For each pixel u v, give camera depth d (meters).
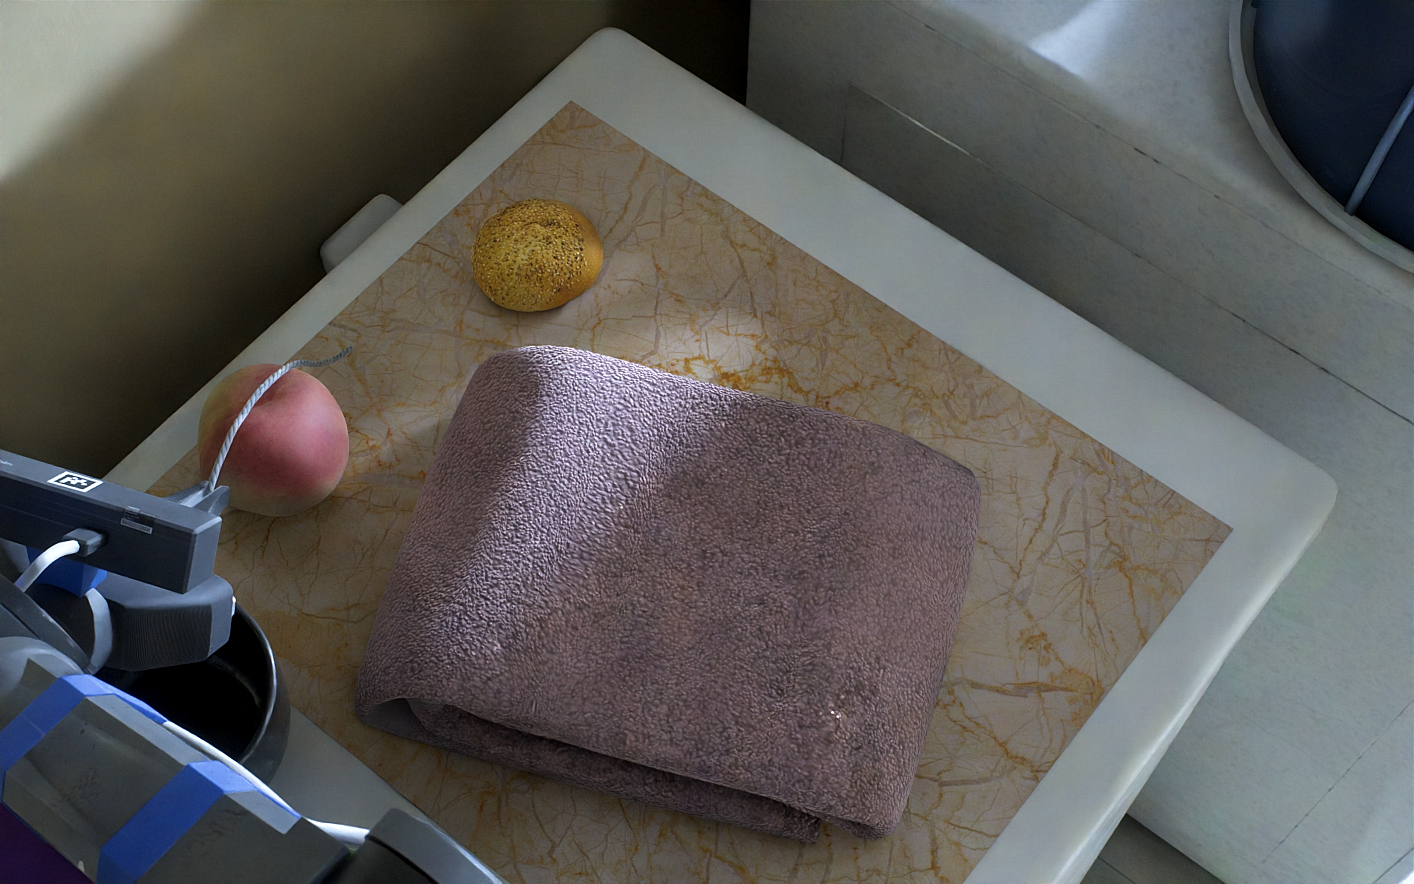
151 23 0.988
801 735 0.916
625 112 1.173
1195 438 1.064
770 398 1.004
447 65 1.243
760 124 1.171
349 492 1.044
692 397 1.002
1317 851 1.604
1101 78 1.105
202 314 1.182
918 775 0.967
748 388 1.077
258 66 1.082
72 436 1.146
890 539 0.973
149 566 0.797
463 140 1.316
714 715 0.921
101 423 1.163
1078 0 1.133
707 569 0.961
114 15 0.962
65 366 1.100
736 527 0.973
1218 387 1.220
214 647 0.862
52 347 1.080
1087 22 1.125
